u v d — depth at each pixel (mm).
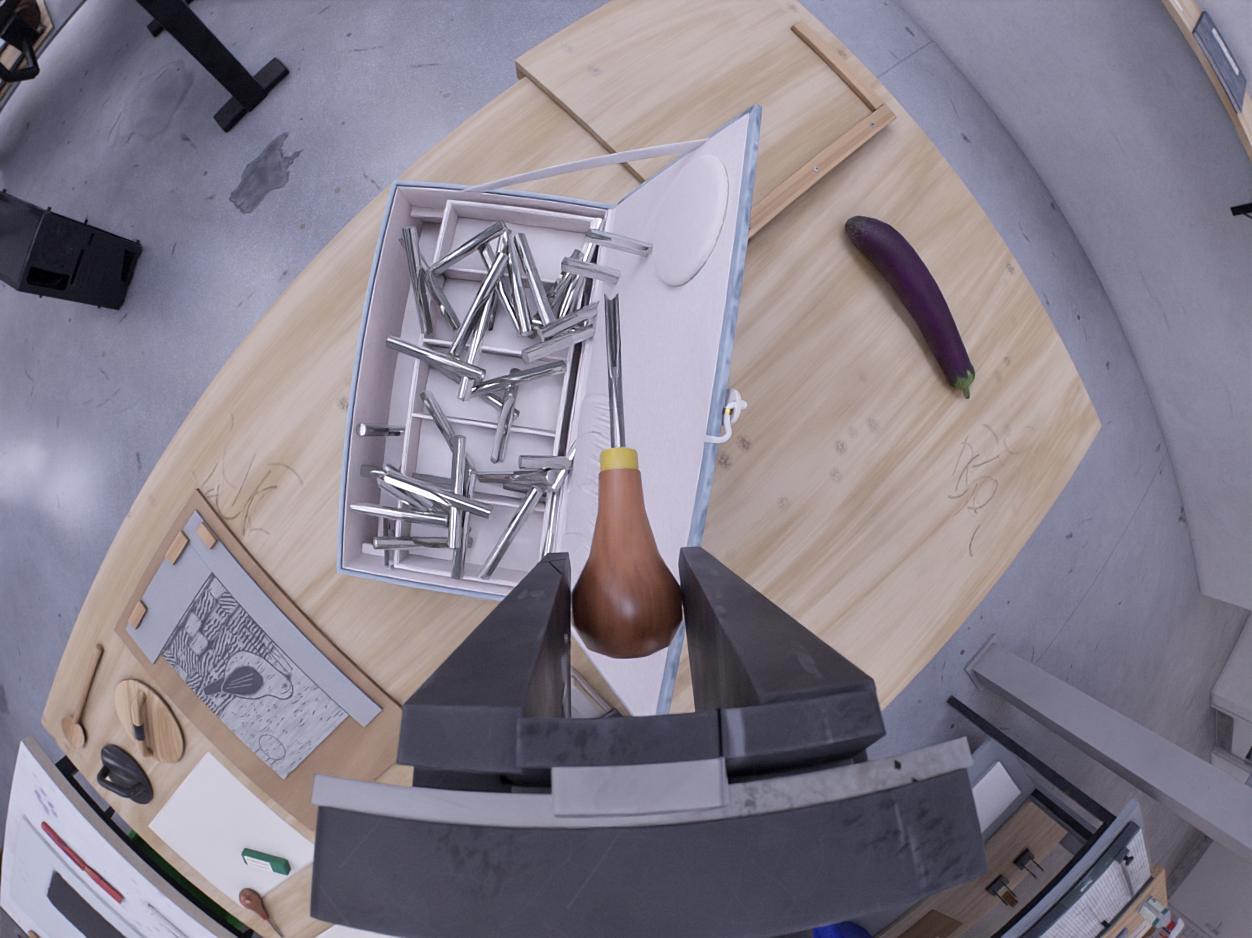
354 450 374
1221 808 527
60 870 353
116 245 960
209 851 455
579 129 449
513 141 442
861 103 470
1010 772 1375
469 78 1186
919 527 535
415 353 371
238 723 444
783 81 457
